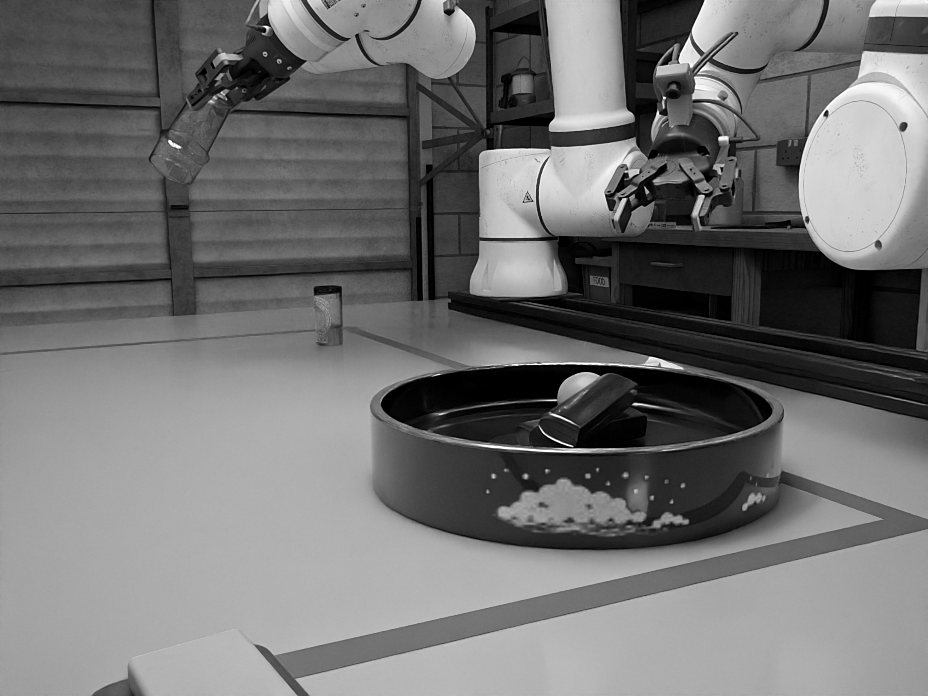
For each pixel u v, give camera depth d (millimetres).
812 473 718
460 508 586
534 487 562
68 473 742
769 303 3049
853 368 963
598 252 3647
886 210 699
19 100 3705
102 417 942
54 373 1203
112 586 517
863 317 2667
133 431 881
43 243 3844
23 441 847
